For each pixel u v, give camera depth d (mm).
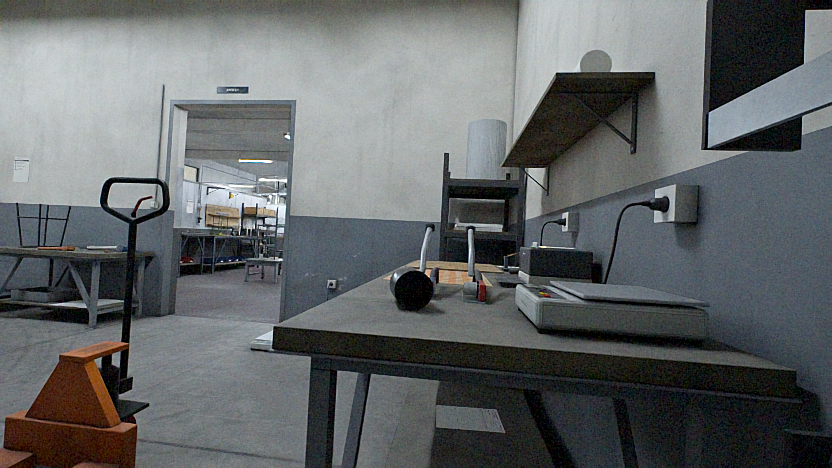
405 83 3705
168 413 1925
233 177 17628
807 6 295
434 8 3688
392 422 1951
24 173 4237
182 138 4165
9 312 3829
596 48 1409
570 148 1679
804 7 293
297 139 3834
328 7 3829
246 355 2882
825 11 516
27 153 4242
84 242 4118
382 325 650
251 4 3939
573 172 1617
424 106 3675
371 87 3748
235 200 9812
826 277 497
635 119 1054
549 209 2006
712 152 733
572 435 1465
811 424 507
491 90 3596
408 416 1625
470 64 3628
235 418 1909
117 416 1434
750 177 635
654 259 927
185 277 7212
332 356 590
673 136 870
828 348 490
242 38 3942
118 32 4133
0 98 4308
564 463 1547
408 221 3665
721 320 686
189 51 4016
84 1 4199
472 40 3632
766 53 295
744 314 633
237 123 9815
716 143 289
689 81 819
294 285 3796
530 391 2253
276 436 1761
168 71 4042
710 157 738
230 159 13833
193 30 4017
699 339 611
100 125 4131
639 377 536
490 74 3601
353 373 2619
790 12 294
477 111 3608
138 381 2301
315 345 599
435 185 3640
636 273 1015
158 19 4074
